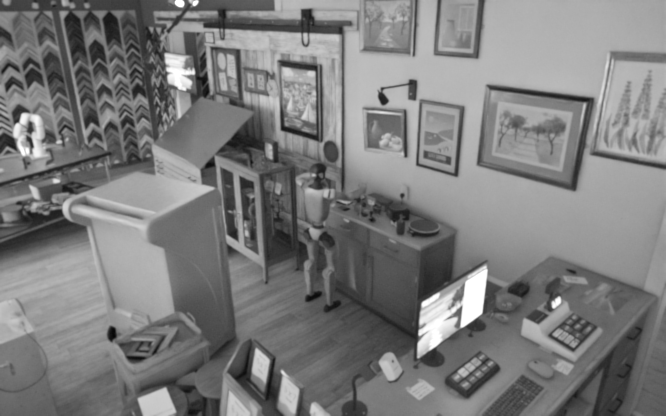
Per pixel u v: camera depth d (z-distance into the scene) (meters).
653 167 2.632
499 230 3.489
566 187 3.011
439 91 3.588
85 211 3.180
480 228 3.610
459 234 3.774
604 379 2.595
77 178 7.391
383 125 4.083
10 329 2.685
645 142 2.629
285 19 4.721
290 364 3.601
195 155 5.030
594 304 2.697
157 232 2.962
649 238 2.747
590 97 2.786
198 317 3.500
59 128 7.024
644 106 2.591
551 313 2.448
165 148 5.453
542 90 3.004
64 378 3.489
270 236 4.764
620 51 2.628
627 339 2.656
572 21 2.775
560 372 2.202
